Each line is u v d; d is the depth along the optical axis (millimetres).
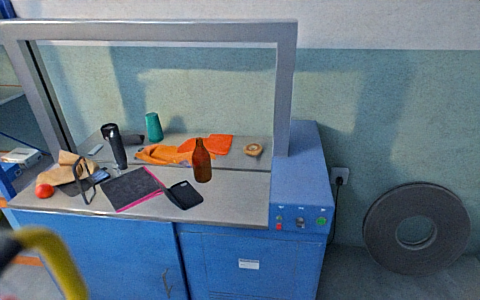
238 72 1303
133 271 1129
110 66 1364
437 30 1120
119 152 1133
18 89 1411
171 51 1291
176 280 1125
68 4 1239
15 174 1470
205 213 957
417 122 1323
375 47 1179
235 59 1274
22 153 1576
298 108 1359
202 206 987
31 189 1080
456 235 1505
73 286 413
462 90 1225
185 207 976
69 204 1004
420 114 1302
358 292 1524
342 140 1418
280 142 1039
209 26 861
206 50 1269
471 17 1084
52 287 1572
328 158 1482
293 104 1351
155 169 1183
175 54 1296
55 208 989
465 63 1169
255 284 1100
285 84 925
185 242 1021
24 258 1574
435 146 1375
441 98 1253
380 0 1091
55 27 920
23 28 935
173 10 1199
